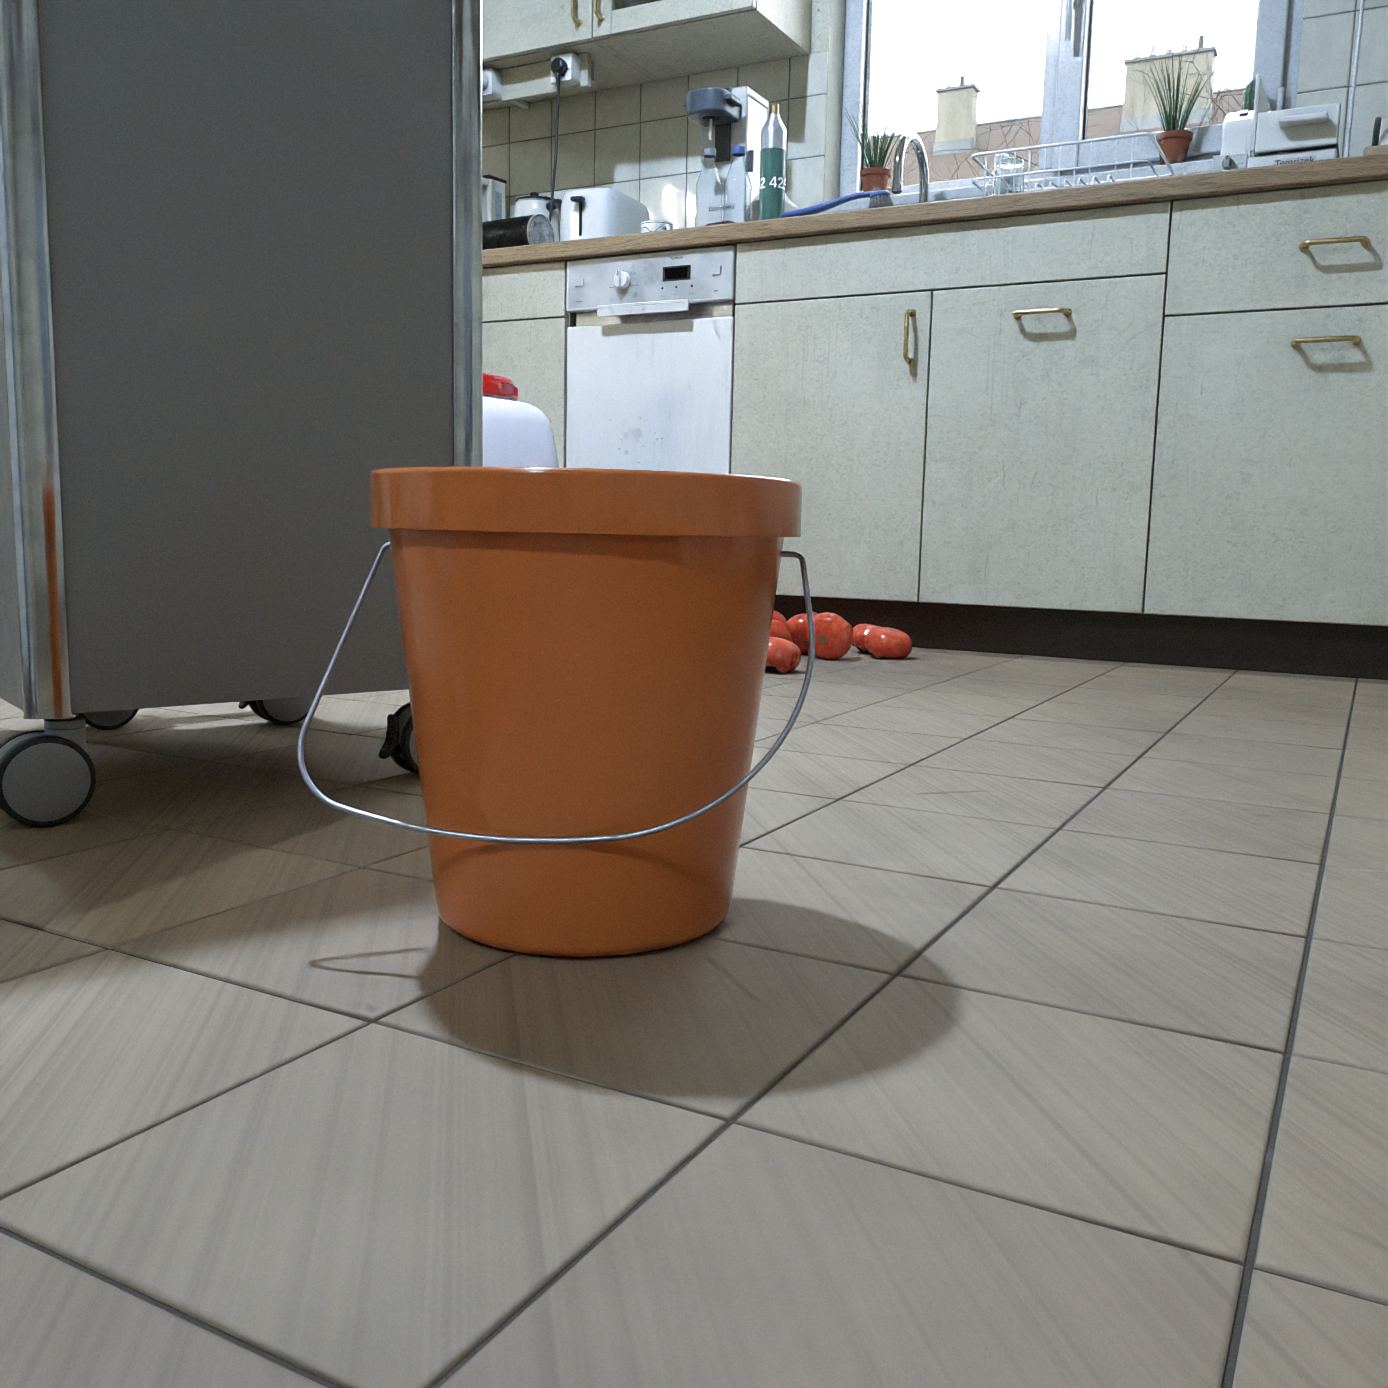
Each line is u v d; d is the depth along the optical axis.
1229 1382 0.372
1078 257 2.356
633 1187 0.470
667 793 0.698
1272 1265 0.429
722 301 2.733
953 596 2.544
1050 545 2.440
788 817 1.076
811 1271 0.419
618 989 0.669
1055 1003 0.663
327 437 1.091
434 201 1.129
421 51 1.105
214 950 0.715
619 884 0.700
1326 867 0.952
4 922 0.755
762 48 3.128
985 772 1.296
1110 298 2.337
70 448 0.961
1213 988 0.691
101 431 0.973
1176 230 2.270
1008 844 0.999
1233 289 2.235
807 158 3.192
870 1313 0.398
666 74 3.323
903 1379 0.367
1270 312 2.211
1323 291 2.168
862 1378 0.367
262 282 1.039
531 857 0.694
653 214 3.422
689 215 3.370
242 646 1.065
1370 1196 0.475
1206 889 0.885
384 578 1.141
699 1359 0.374
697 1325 0.390
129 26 0.952
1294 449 2.216
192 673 1.040
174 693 1.033
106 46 0.944
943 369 2.503
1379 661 2.245
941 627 2.631
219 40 0.995
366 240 1.093
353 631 1.128
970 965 0.719
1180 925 0.802
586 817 0.686
